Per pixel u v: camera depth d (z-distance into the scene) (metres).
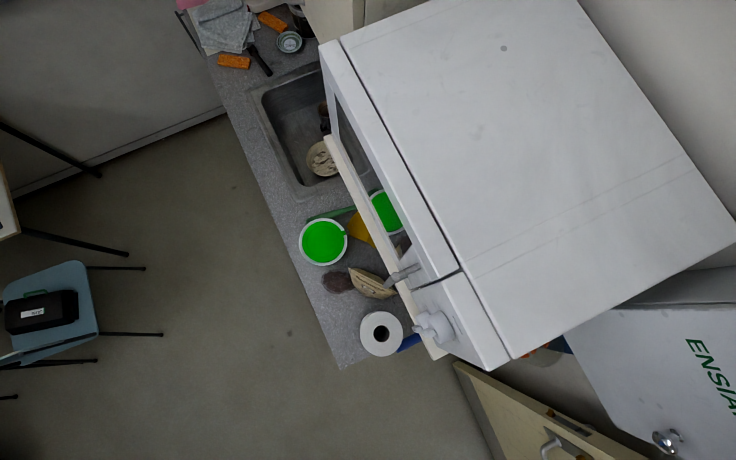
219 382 1.906
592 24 0.462
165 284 2.014
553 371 1.112
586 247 0.398
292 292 2.013
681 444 0.507
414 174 0.415
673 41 0.416
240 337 1.957
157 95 1.894
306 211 1.173
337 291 1.117
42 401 1.876
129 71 1.691
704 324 0.388
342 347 1.082
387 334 0.920
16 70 1.457
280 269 2.040
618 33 0.472
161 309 1.985
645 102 0.438
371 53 0.449
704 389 0.427
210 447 1.838
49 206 2.105
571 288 0.388
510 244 0.398
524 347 0.374
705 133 0.427
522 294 0.386
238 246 2.066
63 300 1.485
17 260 2.034
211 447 1.838
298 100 1.386
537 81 0.443
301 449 1.841
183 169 2.165
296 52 1.303
